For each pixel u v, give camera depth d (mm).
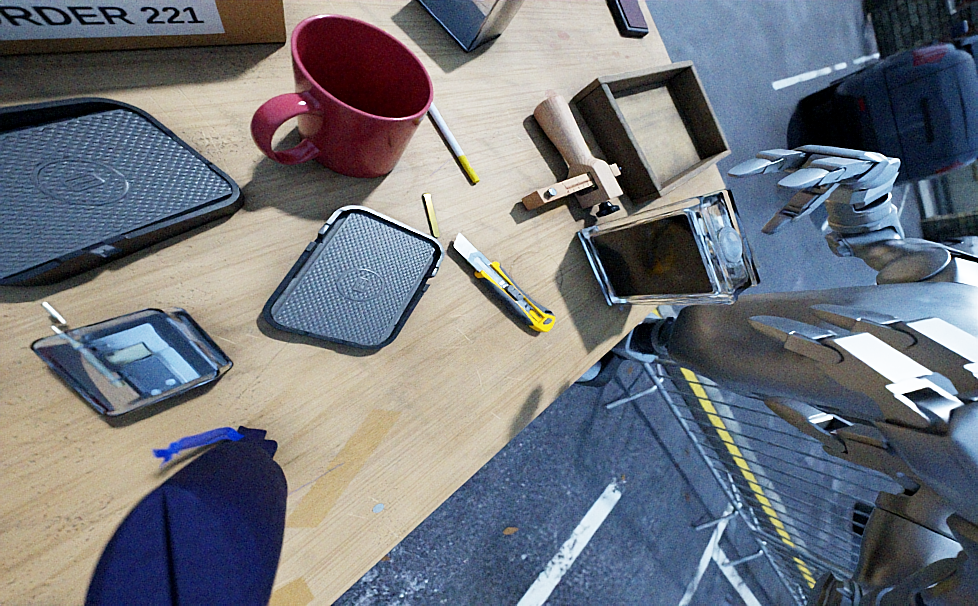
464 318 306
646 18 533
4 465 162
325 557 231
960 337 173
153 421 191
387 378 264
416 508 267
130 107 184
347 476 242
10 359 165
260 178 229
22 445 165
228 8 200
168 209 191
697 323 466
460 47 330
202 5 191
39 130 167
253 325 220
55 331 157
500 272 313
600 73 453
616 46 479
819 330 190
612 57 472
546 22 402
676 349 469
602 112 403
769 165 336
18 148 163
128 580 97
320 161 245
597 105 400
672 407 1625
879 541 252
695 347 446
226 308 213
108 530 178
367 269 248
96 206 176
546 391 352
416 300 257
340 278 237
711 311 463
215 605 106
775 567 2089
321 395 238
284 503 151
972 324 279
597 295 410
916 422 147
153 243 194
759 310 410
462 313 305
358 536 243
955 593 160
